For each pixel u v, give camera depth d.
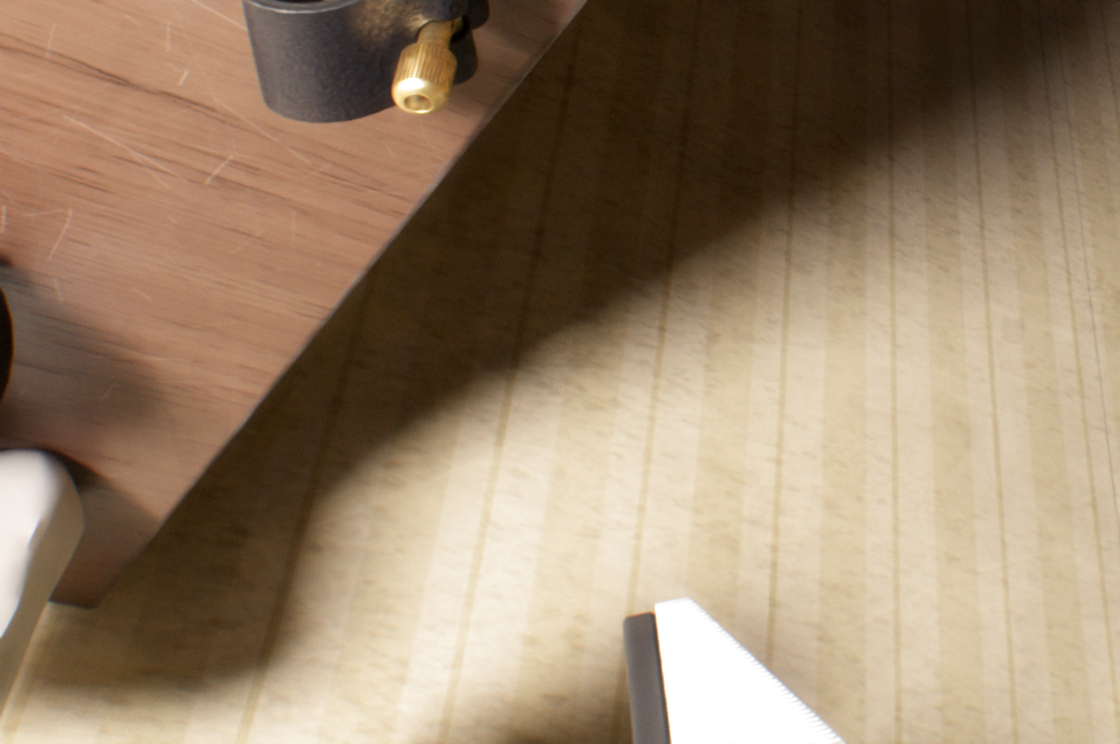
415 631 0.511
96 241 0.304
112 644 0.453
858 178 0.793
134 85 0.268
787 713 0.073
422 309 0.585
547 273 0.632
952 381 0.747
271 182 0.291
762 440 0.651
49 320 0.326
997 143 0.891
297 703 0.475
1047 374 0.795
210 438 0.370
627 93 0.724
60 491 0.368
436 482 0.547
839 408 0.690
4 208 0.294
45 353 0.337
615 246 0.664
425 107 0.218
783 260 0.723
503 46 0.263
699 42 0.778
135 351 0.337
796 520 0.638
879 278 0.758
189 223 0.300
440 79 0.216
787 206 0.747
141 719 0.446
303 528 0.508
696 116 0.744
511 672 0.523
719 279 0.691
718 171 0.731
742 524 0.619
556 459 0.583
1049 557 0.717
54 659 0.441
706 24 0.790
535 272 0.629
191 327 0.330
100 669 0.447
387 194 0.295
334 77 0.221
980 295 0.799
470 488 0.554
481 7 0.243
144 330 0.331
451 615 0.522
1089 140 0.955
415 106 0.218
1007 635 0.673
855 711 0.600
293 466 0.518
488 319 0.601
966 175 0.853
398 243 0.596
